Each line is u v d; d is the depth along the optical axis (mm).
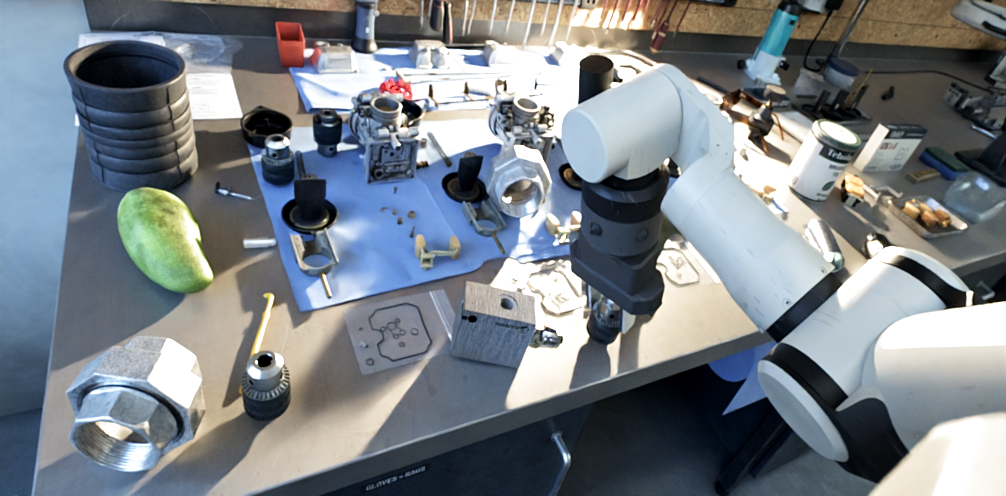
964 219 1255
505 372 647
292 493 515
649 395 1878
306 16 1105
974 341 266
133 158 685
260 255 687
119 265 627
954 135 1673
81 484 462
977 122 1808
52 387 513
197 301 617
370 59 1129
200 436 513
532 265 793
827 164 1086
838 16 1831
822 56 1949
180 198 725
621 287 616
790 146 1319
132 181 701
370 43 1137
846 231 1084
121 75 728
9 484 1256
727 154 471
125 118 653
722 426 1676
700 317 798
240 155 816
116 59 714
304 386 574
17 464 1289
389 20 1184
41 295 1221
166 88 667
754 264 429
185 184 746
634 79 511
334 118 827
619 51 1481
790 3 1516
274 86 973
